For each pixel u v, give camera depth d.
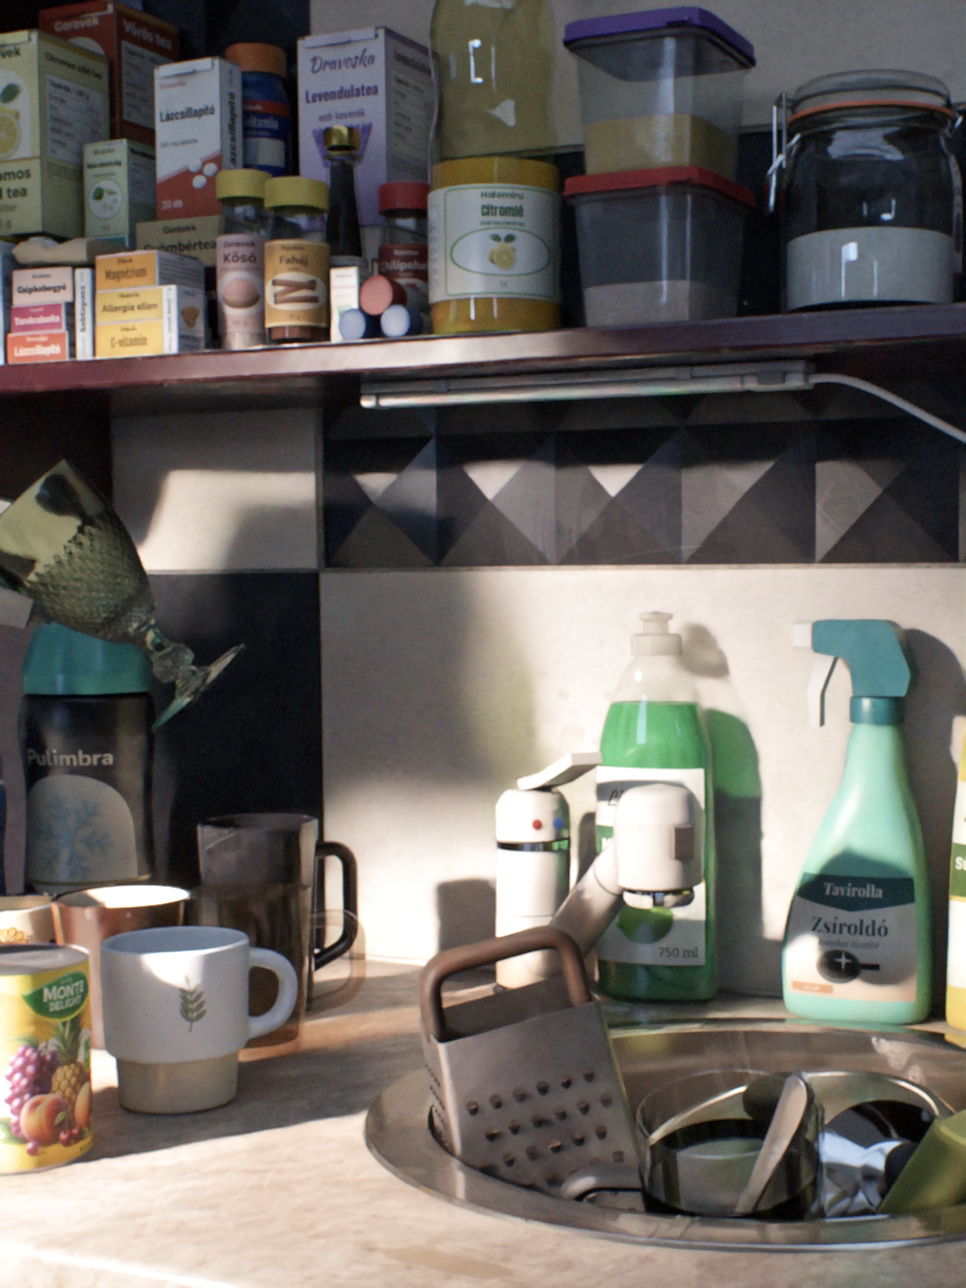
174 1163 0.948
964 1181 0.889
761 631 1.305
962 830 1.205
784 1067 1.207
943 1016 1.254
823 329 1.066
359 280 1.227
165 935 1.093
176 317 1.253
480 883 1.409
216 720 1.498
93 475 1.498
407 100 1.334
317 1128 1.007
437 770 1.418
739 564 1.316
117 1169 0.939
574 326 1.353
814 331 1.068
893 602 1.266
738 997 1.314
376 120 1.311
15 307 1.313
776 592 1.299
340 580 1.442
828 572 1.283
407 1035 1.210
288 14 1.434
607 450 1.349
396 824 1.436
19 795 1.585
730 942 1.330
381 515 1.424
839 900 1.229
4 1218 0.868
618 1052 1.194
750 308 1.297
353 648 1.441
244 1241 0.836
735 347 1.088
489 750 1.399
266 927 1.236
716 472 1.314
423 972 0.976
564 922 1.228
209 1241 0.836
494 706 1.395
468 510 1.396
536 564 1.381
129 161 1.347
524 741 1.386
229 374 1.232
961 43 1.223
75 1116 0.951
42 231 1.332
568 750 1.372
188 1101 1.033
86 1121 0.961
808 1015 1.245
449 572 1.403
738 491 1.305
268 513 1.465
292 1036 1.209
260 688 1.479
